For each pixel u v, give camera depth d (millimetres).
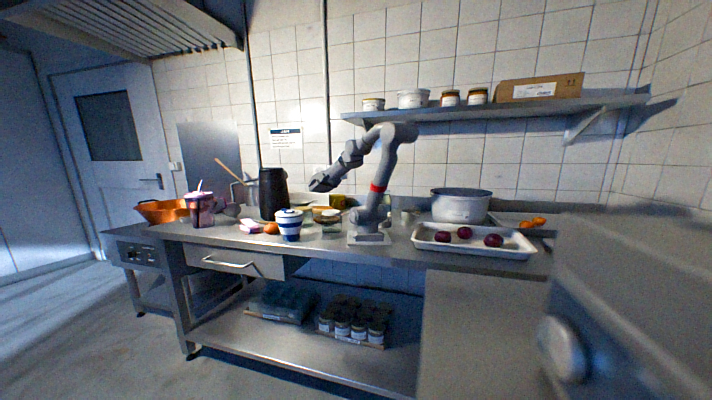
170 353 1184
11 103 1821
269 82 1367
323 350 997
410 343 1031
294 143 1410
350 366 920
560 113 967
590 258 224
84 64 1732
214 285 1577
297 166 1443
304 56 1274
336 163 872
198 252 907
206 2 1364
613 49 924
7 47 1787
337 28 1193
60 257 2118
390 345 1021
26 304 1596
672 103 783
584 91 978
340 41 1204
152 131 1716
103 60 1670
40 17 1123
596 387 205
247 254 837
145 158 1801
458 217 949
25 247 1930
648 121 867
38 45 1848
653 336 158
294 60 1295
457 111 918
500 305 448
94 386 1014
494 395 279
